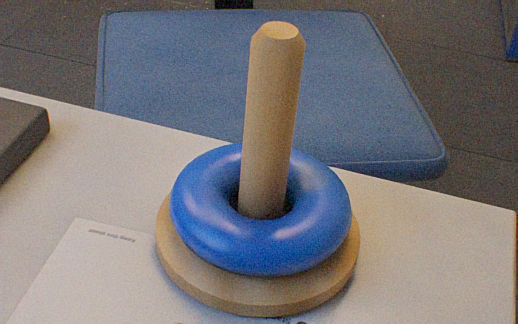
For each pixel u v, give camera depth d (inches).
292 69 11.72
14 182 15.78
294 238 12.90
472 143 67.11
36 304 13.15
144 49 40.95
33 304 13.15
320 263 13.35
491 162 64.99
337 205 13.73
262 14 45.25
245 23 43.95
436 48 81.25
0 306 13.09
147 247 14.50
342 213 13.68
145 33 42.36
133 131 17.59
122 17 44.25
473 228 15.76
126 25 43.35
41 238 14.51
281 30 11.67
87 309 13.15
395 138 36.04
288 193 14.47
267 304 12.96
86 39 76.75
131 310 13.21
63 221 14.94
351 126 36.09
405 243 15.22
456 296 14.14
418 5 89.77
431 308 13.85
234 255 12.70
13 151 15.71
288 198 14.60
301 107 37.23
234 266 12.77
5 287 13.44
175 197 13.75
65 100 67.49
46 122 16.87
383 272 14.50
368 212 15.91
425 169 35.42
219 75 39.76
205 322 13.13
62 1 83.20
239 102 37.72
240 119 36.43
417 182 61.88
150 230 14.93
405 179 35.64
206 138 17.59
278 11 46.18
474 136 68.04
